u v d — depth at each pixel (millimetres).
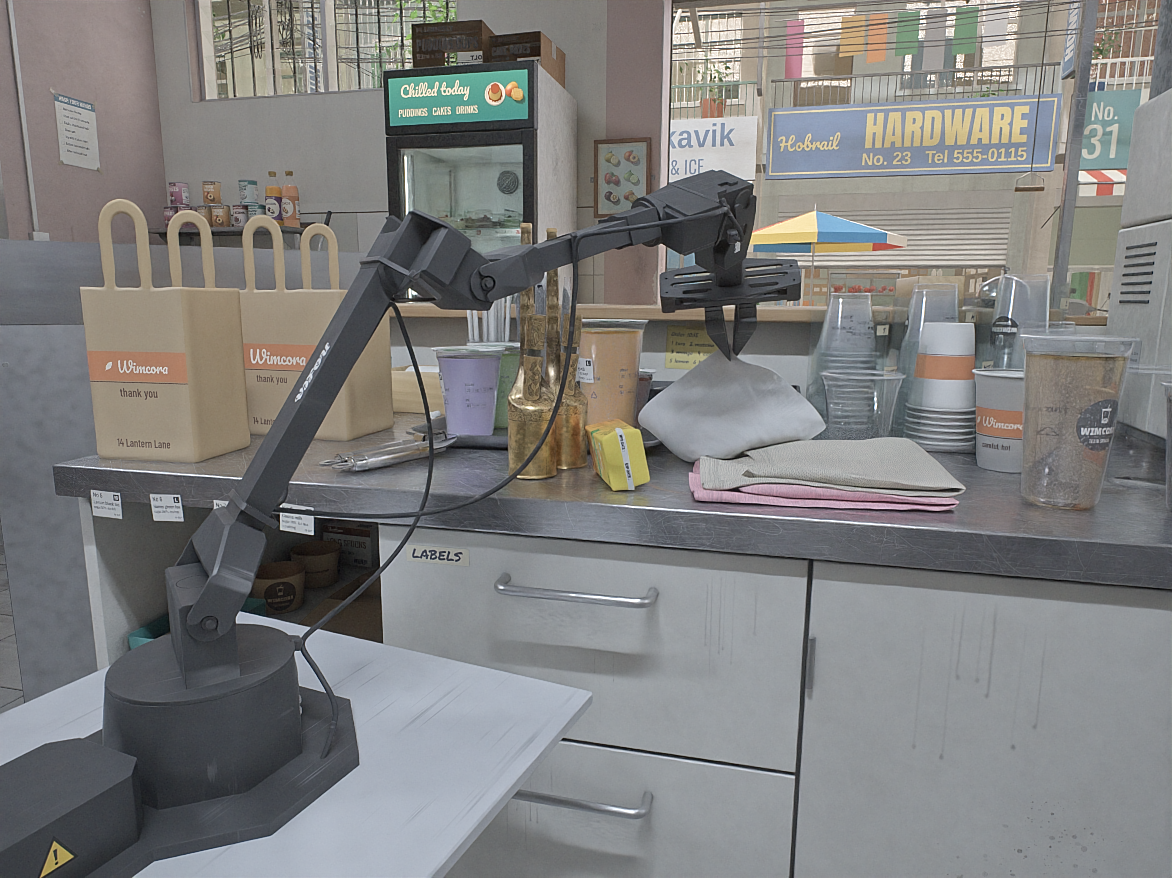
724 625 736
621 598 720
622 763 788
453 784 550
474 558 789
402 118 2982
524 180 2907
